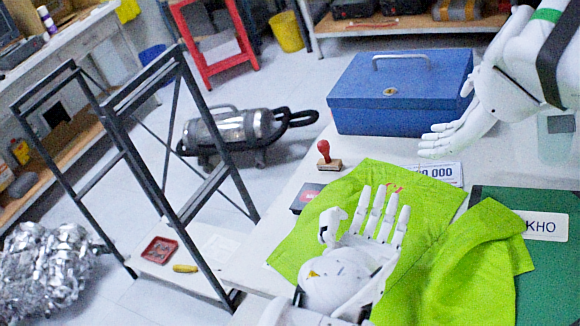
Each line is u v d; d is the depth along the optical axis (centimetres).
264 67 318.2
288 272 69.8
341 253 48.3
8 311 186.3
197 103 136.0
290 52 321.8
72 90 326.1
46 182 257.3
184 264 170.0
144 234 215.4
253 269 72.9
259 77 308.0
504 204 64.3
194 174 241.6
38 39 243.5
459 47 256.9
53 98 313.8
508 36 42.9
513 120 50.3
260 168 225.0
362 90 86.7
